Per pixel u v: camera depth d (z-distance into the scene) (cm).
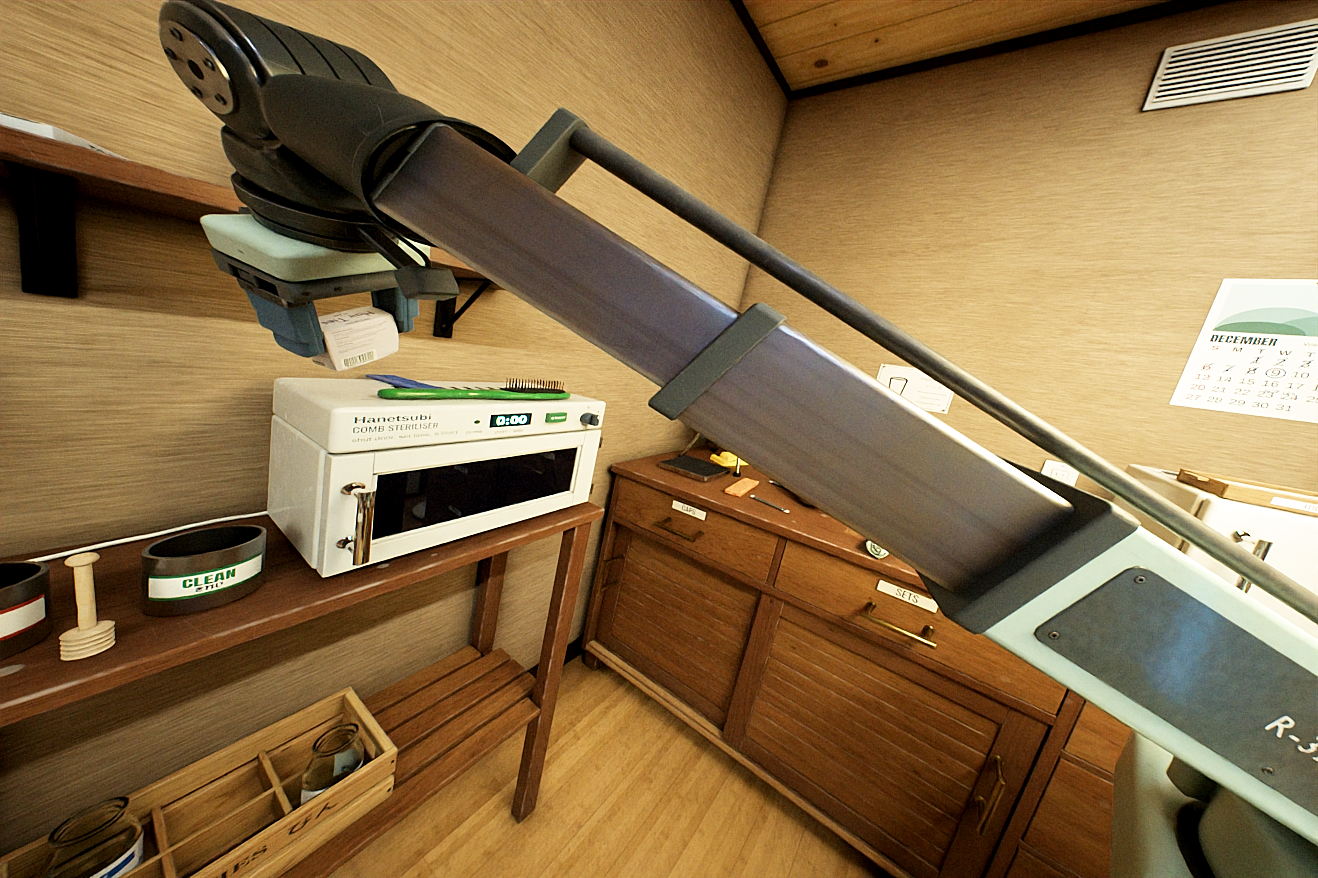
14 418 35.2
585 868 67.4
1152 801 29.3
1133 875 25.2
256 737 50.8
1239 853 23.7
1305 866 21.4
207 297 42.0
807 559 74.5
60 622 30.3
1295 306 72.2
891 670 68.2
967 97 97.8
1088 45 86.1
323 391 41.0
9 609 26.5
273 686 56.4
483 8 54.2
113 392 38.9
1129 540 14.8
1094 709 53.8
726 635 87.9
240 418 46.4
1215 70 76.1
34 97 32.1
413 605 69.7
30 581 27.2
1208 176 77.5
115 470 40.3
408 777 55.6
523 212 16.3
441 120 16.6
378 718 62.4
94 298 36.7
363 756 52.1
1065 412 89.3
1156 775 31.4
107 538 41.1
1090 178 86.4
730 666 87.5
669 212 93.7
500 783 78.2
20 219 32.8
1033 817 57.6
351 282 26.1
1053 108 89.4
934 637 63.7
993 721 60.7
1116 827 31.1
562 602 64.8
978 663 60.7
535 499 56.6
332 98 15.8
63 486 38.1
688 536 83.6
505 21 56.6
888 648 67.5
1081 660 15.6
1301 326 71.9
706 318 16.4
